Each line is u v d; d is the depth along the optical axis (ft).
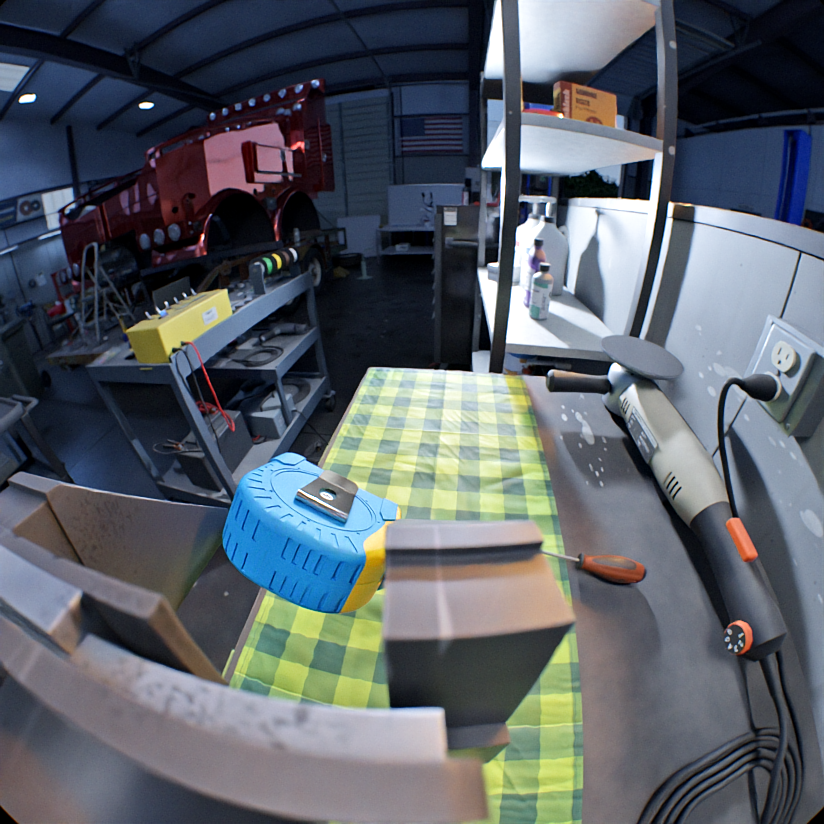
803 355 0.567
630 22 0.888
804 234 0.557
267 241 10.378
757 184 9.086
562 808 0.331
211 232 13.955
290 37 10.859
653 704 0.499
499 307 2.064
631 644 0.666
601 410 1.630
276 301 4.066
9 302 10.394
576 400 1.717
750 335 0.973
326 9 8.878
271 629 0.771
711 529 0.754
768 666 0.357
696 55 6.237
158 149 5.048
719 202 12.725
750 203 10.110
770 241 0.777
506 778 0.427
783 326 0.665
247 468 4.176
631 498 1.123
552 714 0.550
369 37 11.952
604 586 0.842
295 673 0.667
